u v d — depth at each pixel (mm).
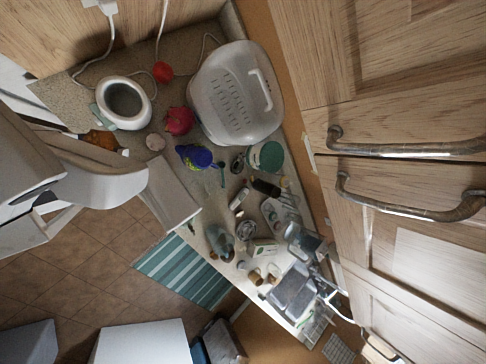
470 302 205
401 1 101
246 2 462
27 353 897
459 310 236
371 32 124
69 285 1151
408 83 124
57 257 1081
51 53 315
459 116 113
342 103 171
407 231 213
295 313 1508
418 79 119
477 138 94
